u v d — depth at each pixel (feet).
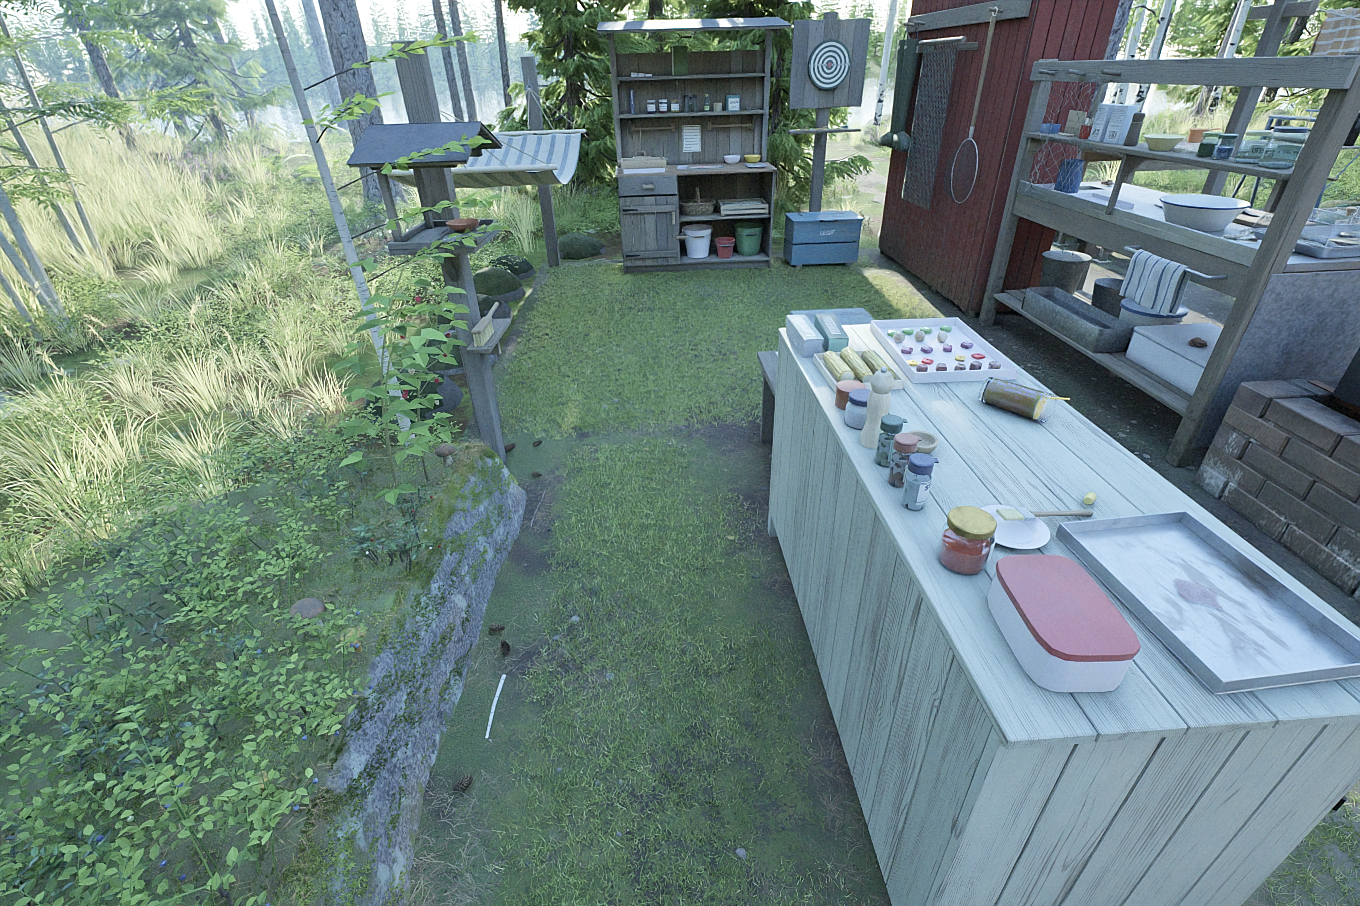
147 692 4.027
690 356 12.559
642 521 8.014
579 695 5.830
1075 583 2.895
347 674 4.260
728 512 8.170
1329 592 6.695
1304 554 7.063
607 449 9.584
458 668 5.921
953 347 5.912
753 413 10.483
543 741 5.440
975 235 13.425
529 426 10.289
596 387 11.469
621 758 5.288
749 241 17.773
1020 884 3.278
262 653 4.970
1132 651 2.562
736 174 17.960
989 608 3.100
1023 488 3.970
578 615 6.693
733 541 7.664
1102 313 10.934
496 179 10.406
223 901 3.578
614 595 6.932
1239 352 7.868
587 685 5.925
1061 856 3.147
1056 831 3.012
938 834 3.247
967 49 12.931
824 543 5.168
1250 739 2.705
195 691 4.157
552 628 6.541
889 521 3.720
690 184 18.016
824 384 5.332
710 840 4.710
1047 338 12.944
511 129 24.374
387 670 4.991
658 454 9.349
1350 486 6.560
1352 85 6.360
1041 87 11.263
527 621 6.640
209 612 4.996
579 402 10.965
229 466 7.106
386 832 4.440
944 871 3.191
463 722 5.621
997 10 11.828
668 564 7.339
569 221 22.825
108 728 4.192
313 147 5.913
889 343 5.832
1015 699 2.666
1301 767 2.853
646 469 9.092
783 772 5.146
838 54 16.220
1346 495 6.616
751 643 6.308
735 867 4.546
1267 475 7.458
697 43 27.723
